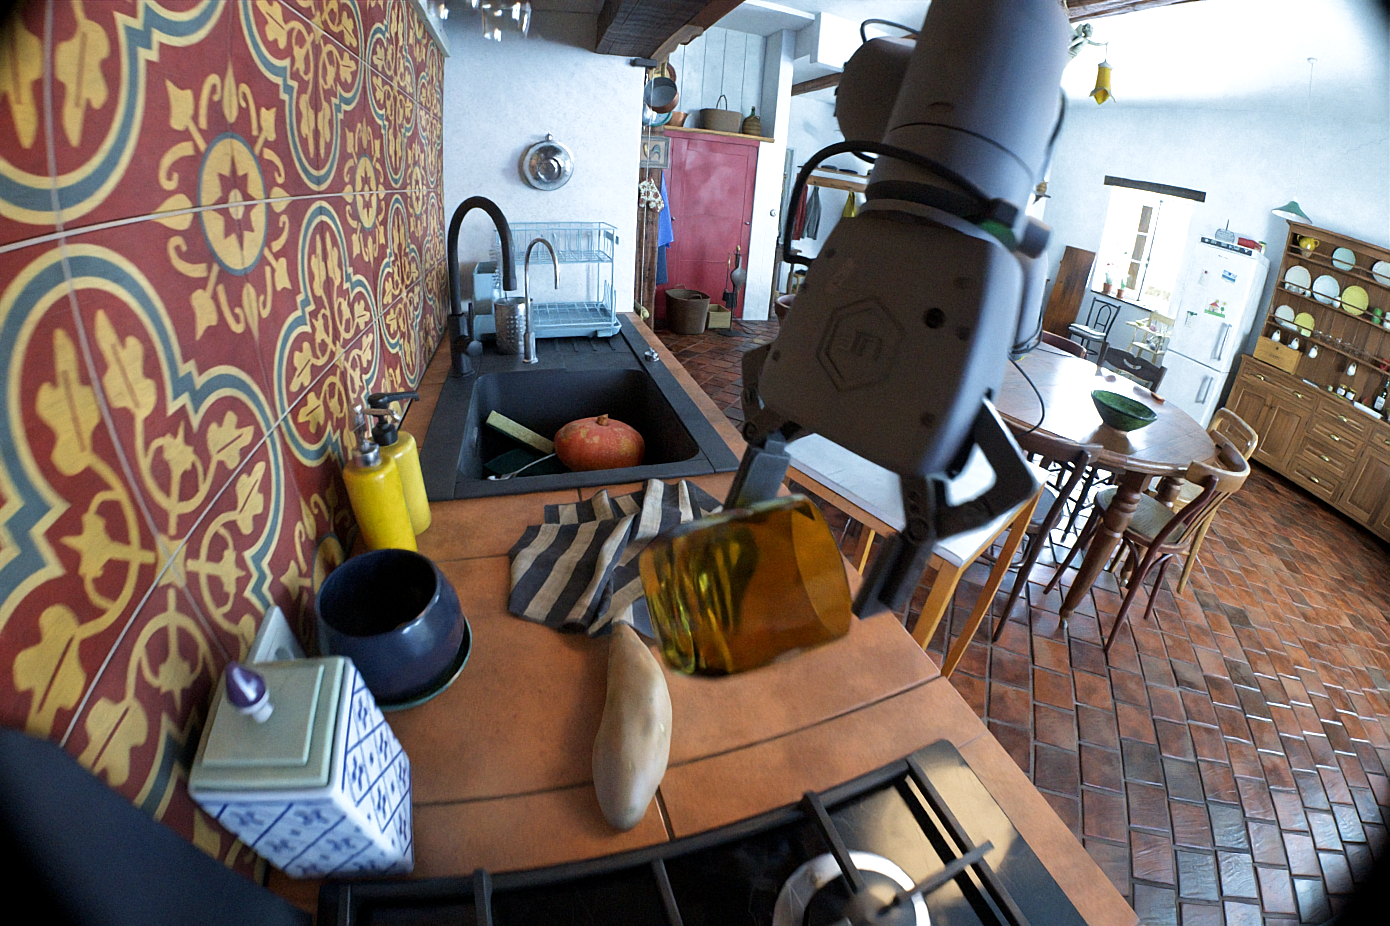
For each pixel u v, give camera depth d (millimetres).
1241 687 1178
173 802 153
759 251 5056
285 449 394
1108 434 1332
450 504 639
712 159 4512
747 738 380
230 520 288
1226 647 1363
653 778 311
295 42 336
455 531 590
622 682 372
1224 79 2396
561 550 575
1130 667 1359
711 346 4368
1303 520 2220
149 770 145
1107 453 1216
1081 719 1200
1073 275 5034
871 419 193
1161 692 1238
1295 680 1124
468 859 262
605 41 1152
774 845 291
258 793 168
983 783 331
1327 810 637
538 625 474
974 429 182
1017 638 1536
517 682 410
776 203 4875
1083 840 858
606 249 1553
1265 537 2051
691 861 279
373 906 210
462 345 970
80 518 142
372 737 256
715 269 5032
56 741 93
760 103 4686
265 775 173
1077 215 4883
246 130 289
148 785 140
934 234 182
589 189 1451
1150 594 1698
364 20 505
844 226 218
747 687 429
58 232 122
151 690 168
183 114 204
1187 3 1755
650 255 4104
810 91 5105
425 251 1082
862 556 1262
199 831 163
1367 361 2084
